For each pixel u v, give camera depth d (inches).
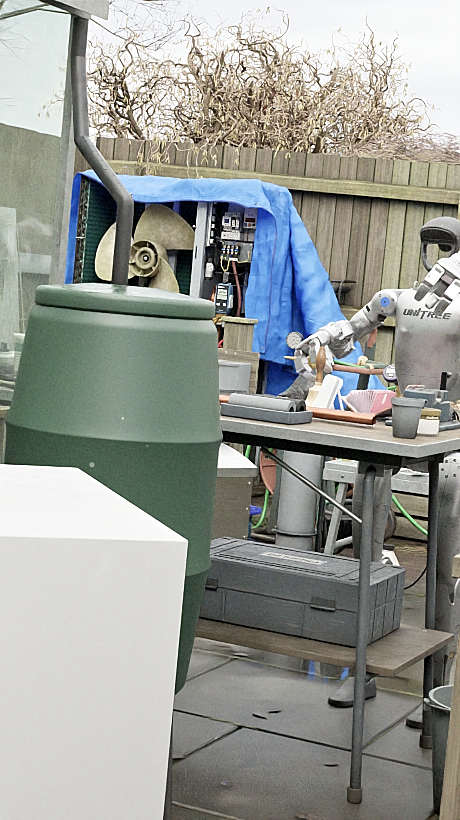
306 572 139.37
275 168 328.19
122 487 107.86
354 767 131.03
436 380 156.77
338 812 128.44
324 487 222.75
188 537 111.25
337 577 138.36
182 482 110.02
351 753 131.31
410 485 205.59
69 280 298.25
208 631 138.20
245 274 285.08
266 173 328.13
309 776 137.09
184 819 123.58
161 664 58.51
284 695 163.04
